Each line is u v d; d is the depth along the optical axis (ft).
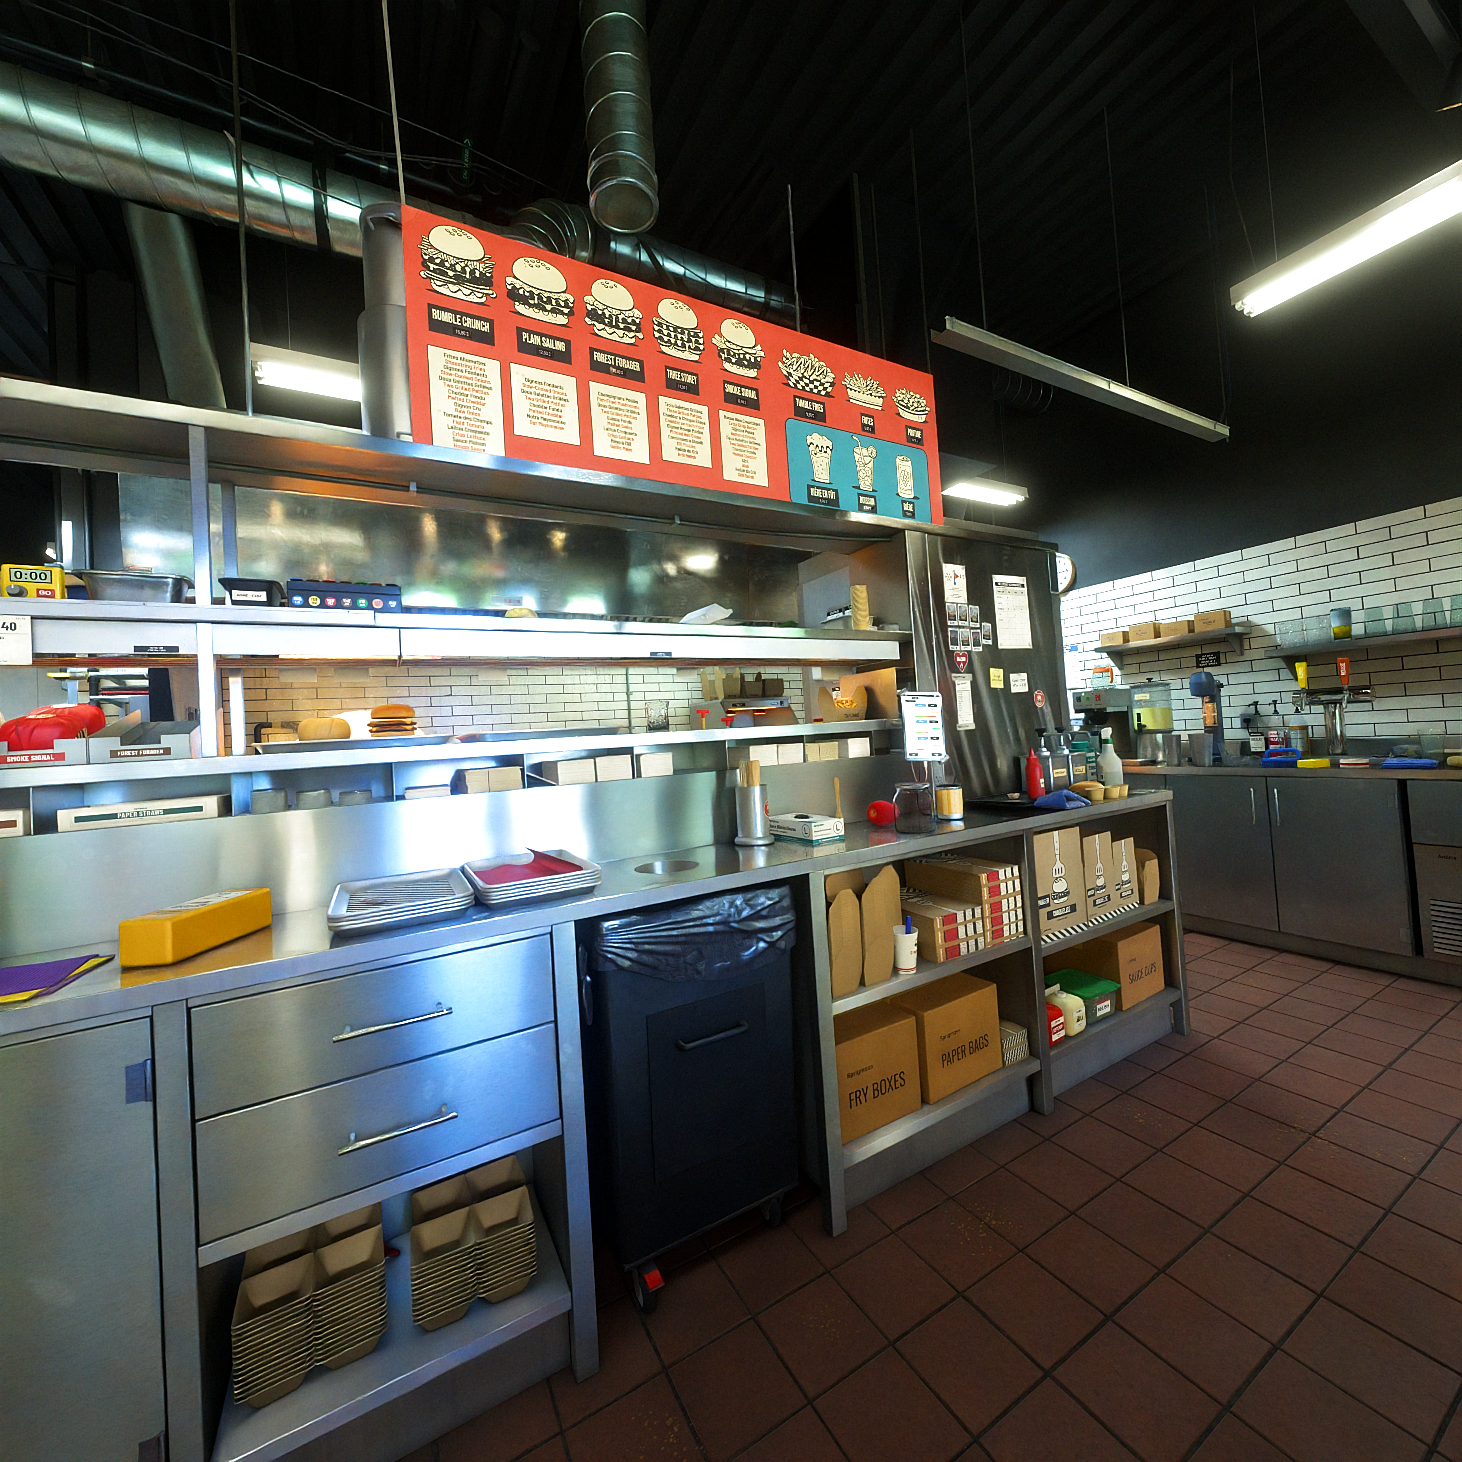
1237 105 9.173
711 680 15.397
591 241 9.334
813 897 5.002
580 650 5.426
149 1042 3.035
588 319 5.663
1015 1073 6.074
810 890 4.993
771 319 11.191
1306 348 11.048
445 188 8.934
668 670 15.892
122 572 4.031
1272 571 11.598
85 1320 2.875
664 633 5.806
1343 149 10.024
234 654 4.443
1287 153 10.116
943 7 7.675
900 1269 4.594
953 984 6.242
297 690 12.039
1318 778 9.416
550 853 5.134
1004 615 8.242
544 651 5.274
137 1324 2.959
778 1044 4.937
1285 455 11.362
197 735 4.291
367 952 3.480
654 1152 4.390
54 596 3.915
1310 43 8.371
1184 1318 4.088
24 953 3.672
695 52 8.001
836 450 7.021
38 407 3.903
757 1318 4.280
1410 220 6.852
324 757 4.451
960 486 13.514
